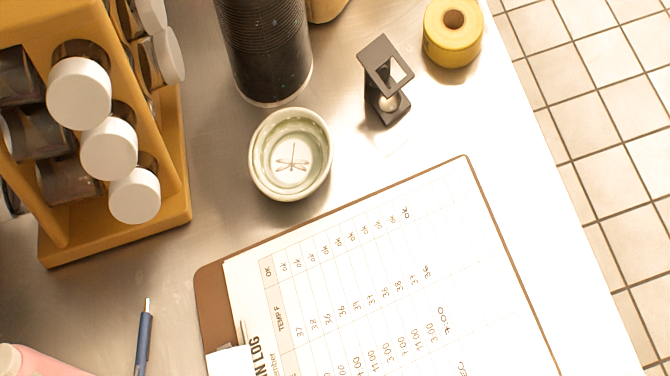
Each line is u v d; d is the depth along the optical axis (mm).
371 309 603
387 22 769
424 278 613
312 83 737
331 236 641
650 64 1808
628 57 1826
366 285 614
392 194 657
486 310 593
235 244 652
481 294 601
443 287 607
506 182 658
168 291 635
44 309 638
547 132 1737
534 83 1813
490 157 673
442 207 645
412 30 760
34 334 627
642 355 1450
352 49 755
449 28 752
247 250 644
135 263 652
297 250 637
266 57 669
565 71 1823
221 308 619
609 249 1571
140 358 596
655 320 1483
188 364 600
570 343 578
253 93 715
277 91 709
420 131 695
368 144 693
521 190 652
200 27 792
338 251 633
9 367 557
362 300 608
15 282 654
